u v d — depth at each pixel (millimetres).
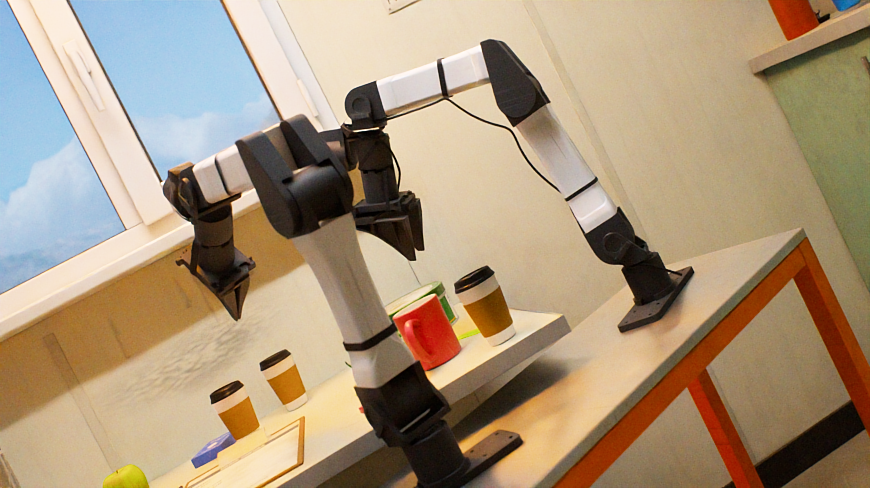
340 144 1351
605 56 1895
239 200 1621
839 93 1779
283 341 1719
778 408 1936
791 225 1968
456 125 1817
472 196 1816
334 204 965
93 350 1644
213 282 1237
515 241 1830
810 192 1983
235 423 1471
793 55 1815
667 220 1905
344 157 1349
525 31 1860
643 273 1256
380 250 1769
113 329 1654
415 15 1811
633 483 1856
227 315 1699
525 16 1862
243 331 1704
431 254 1791
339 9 1778
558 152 1264
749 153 1955
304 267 1735
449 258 1798
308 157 975
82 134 1655
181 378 1675
